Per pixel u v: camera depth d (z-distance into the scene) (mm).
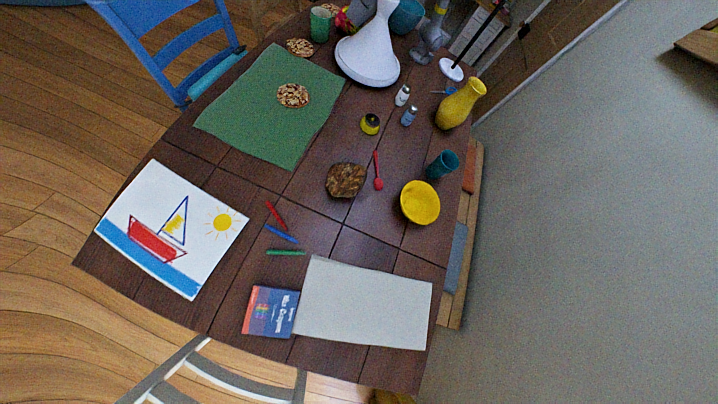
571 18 860
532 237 711
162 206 356
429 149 649
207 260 360
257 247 401
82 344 625
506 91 1280
